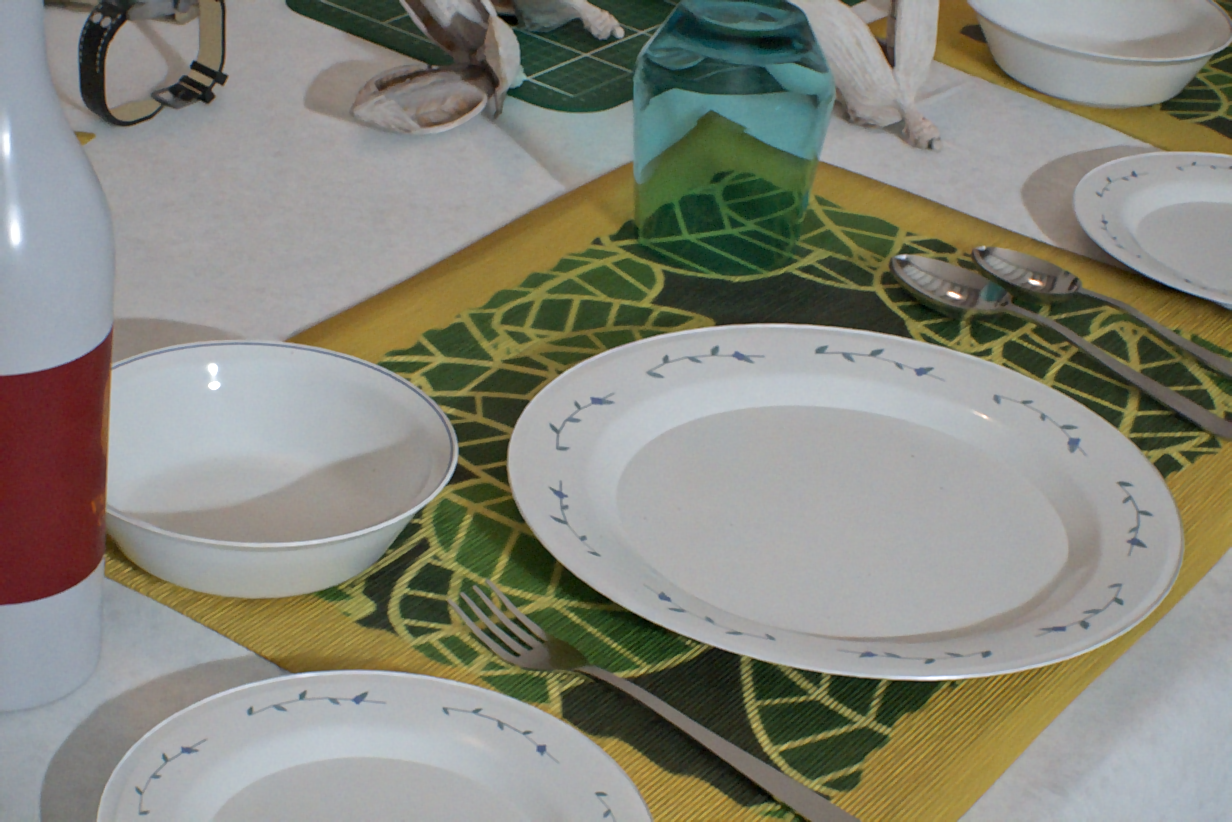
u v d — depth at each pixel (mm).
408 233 1334
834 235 1371
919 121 1471
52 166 898
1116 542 1118
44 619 963
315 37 1531
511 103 1477
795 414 1203
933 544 1123
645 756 992
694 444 1173
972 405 1206
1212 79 1603
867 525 1131
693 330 1226
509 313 1269
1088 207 1394
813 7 1471
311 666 1019
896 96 1477
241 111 1437
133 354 1209
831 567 1101
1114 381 1269
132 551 1039
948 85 1558
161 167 1372
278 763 959
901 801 983
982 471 1177
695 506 1131
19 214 890
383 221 1342
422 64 1512
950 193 1433
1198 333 1319
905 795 986
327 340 1231
